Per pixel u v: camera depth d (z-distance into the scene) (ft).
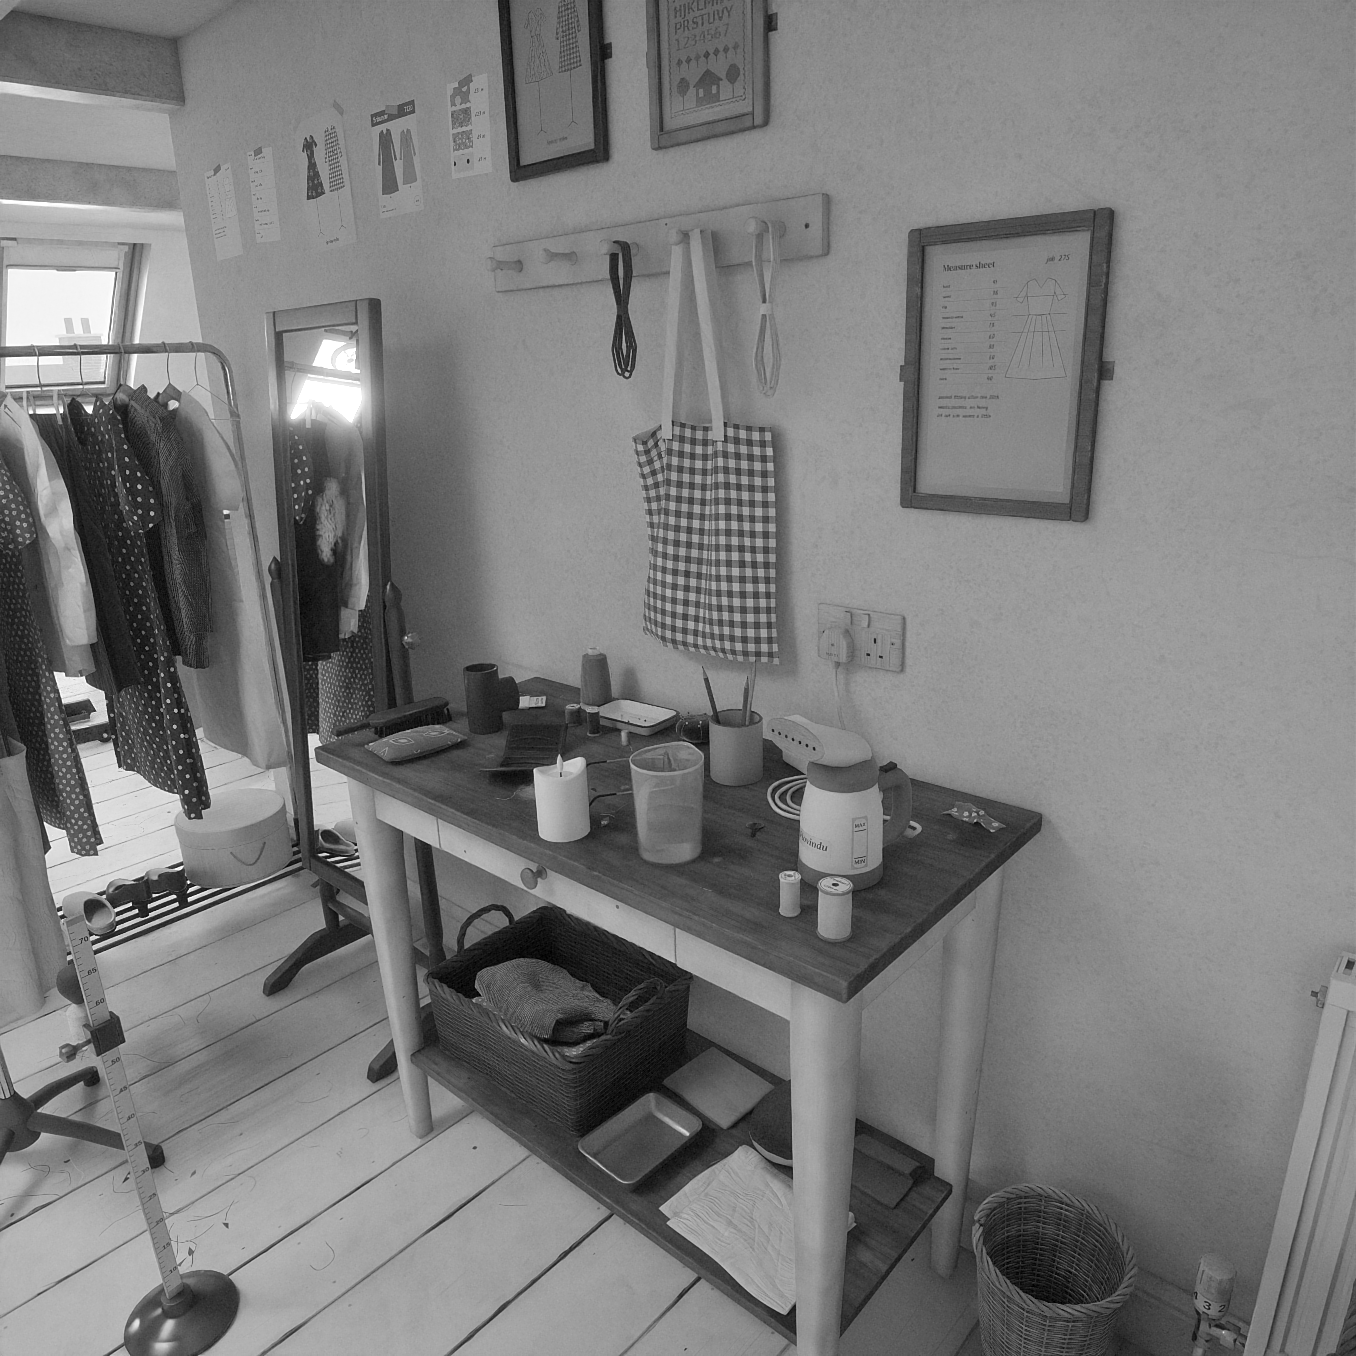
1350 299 3.220
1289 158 3.231
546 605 6.434
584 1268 5.288
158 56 7.738
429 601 7.336
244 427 8.618
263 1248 5.447
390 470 7.253
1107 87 3.540
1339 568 3.440
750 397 4.951
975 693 4.528
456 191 6.022
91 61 7.398
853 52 4.142
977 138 3.896
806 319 4.626
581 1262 5.325
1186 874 4.078
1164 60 3.398
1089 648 4.120
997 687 4.447
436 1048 6.086
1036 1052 4.785
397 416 7.025
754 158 4.591
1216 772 3.897
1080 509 3.946
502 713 5.657
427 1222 5.606
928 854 4.071
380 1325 4.981
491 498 6.539
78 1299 5.135
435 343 6.529
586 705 5.952
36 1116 5.905
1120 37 3.469
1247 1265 4.310
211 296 8.445
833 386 4.621
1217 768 3.891
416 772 5.077
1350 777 3.578
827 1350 4.079
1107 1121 4.614
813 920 3.618
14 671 7.200
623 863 4.080
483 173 5.824
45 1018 7.505
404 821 5.297
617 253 5.108
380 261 6.710
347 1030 7.307
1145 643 3.960
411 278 6.529
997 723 4.491
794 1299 4.329
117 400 7.651
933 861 4.013
